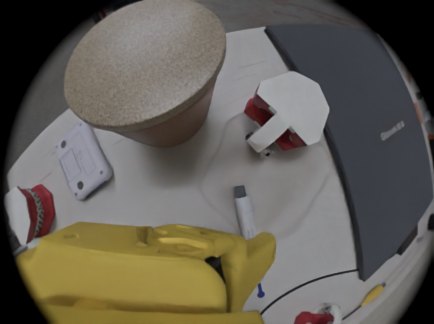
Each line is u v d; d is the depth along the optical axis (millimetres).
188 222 218
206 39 81
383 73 218
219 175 218
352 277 253
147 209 212
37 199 164
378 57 216
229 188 220
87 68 74
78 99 75
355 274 253
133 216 210
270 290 236
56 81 774
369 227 227
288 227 231
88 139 181
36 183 189
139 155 206
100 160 186
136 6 72
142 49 77
